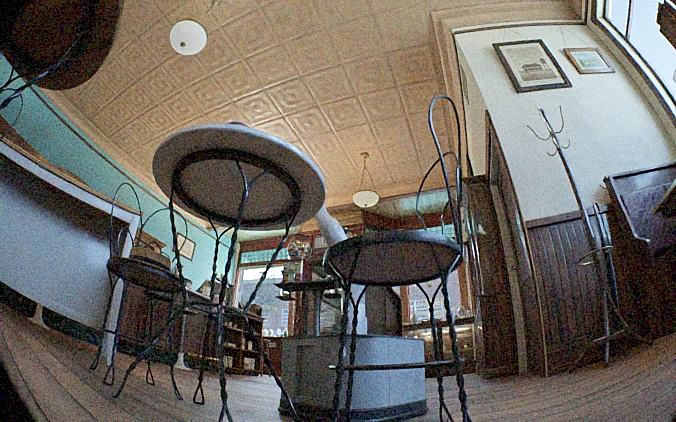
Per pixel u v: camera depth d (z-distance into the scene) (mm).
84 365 764
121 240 1594
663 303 990
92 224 1454
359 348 884
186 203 1031
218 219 1134
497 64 2722
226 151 809
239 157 818
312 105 4634
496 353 2517
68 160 4027
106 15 400
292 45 3691
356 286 1210
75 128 4183
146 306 3019
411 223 7678
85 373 628
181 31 2368
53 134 3628
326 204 6932
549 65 2473
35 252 1057
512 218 2740
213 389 1431
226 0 2987
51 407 210
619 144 1880
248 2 3070
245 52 3726
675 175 1464
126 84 3865
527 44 2676
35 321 1256
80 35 385
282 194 1019
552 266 1724
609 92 2121
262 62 3896
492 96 2546
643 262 1272
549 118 2240
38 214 1132
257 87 4281
